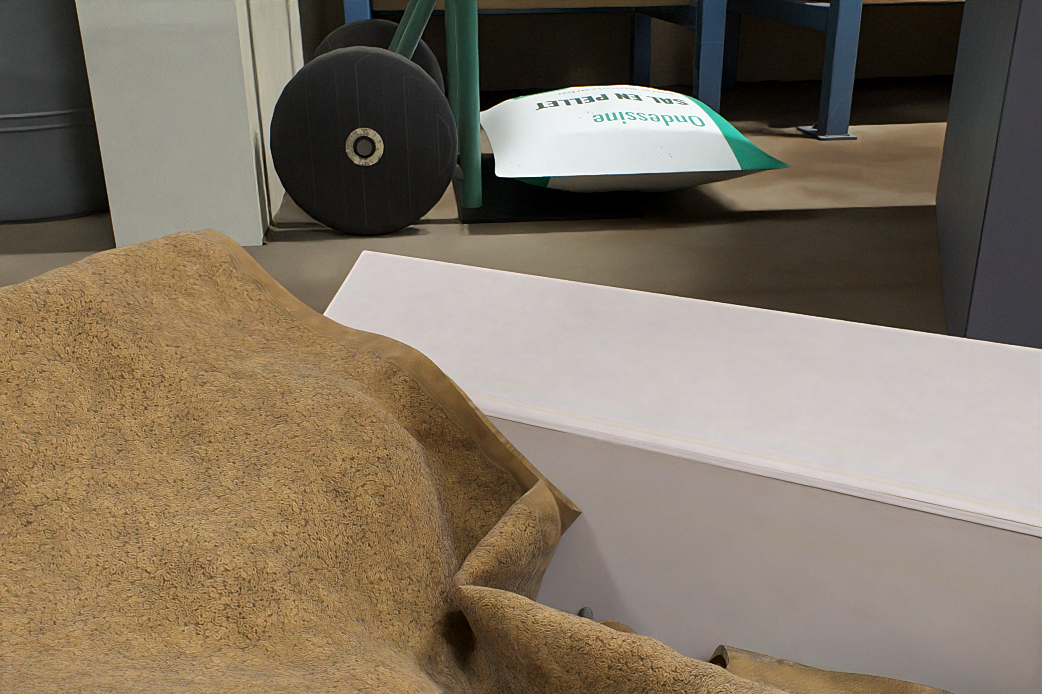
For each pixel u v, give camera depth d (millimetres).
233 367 458
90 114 1208
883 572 396
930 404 406
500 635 393
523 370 470
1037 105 627
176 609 373
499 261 1048
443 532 453
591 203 1254
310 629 387
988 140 691
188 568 382
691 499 425
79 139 1203
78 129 1199
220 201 1090
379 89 1078
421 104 1088
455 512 468
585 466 445
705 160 1153
